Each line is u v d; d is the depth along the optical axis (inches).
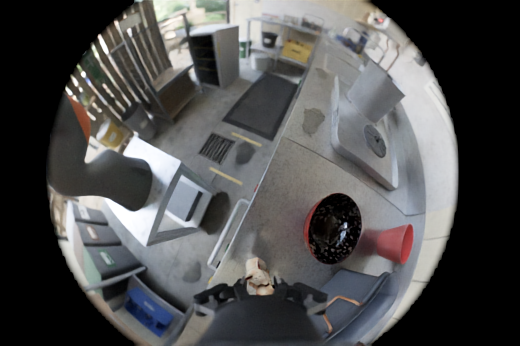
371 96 10.13
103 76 14.03
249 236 8.58
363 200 9.75
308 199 9.59
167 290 30.38
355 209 7.23
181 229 27.04
